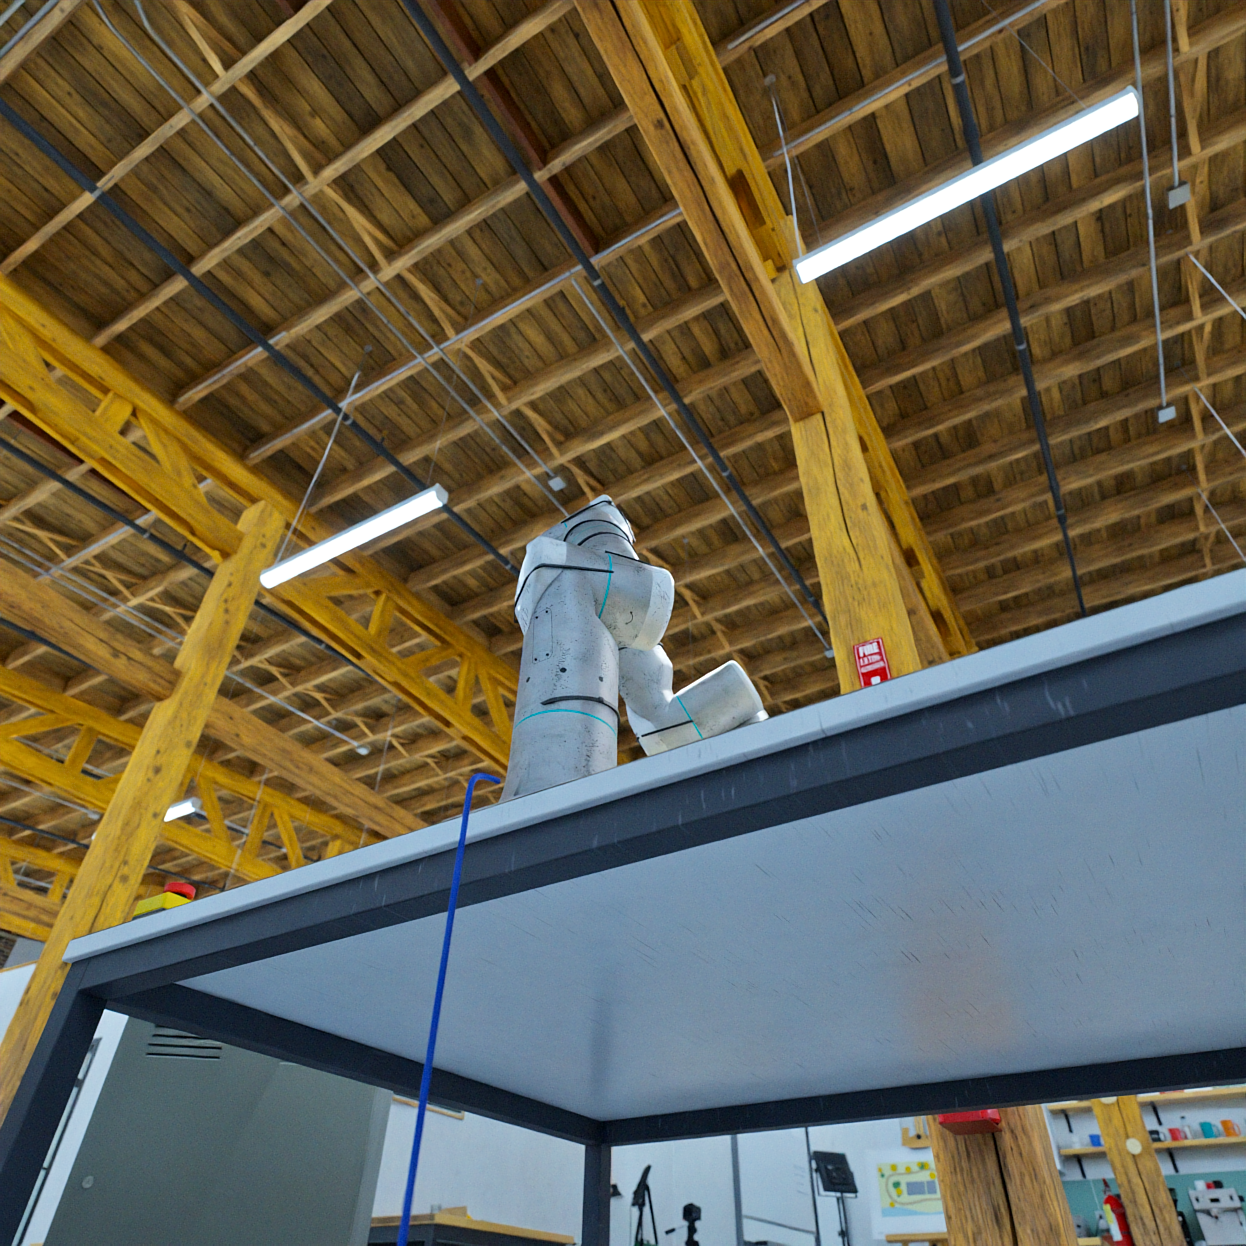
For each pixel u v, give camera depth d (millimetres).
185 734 5186
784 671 9519
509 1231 5056
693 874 907
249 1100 2117
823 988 1189
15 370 5039
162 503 5822
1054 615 8408
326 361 6036
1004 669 635
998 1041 1383
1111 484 7286
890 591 2872
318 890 941
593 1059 1498
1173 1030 1326
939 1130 1914
